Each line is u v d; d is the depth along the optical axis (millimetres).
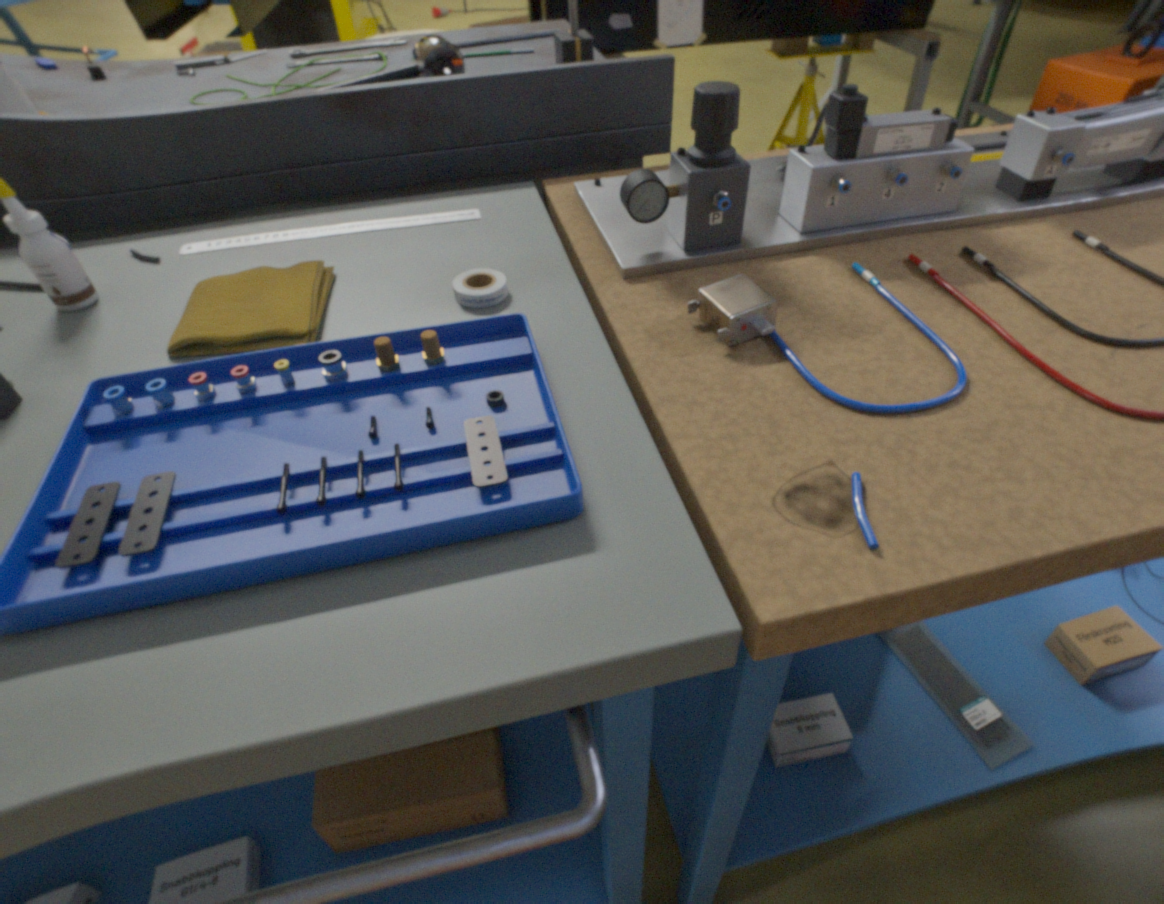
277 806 982
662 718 1061
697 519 455
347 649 373
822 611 382
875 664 1116
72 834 968
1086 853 1068
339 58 1211
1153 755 1173
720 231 663
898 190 680
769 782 987
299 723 343
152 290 671
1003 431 483
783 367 546
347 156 846
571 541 422
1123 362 537
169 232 767
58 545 419
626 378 584
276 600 398
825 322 591
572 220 755
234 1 2739
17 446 506
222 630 384
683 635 372
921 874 1048
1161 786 1140
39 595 400
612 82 862
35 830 335
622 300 630
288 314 599
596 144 908
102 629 387
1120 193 736
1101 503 431
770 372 542
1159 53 2679
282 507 431
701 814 760
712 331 588
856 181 662
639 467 468
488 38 1258
